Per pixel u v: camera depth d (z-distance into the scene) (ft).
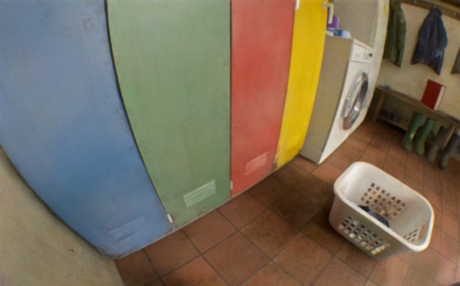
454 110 3.326
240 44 1.481
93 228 1.372
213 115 1.728
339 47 2.295
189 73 1.338
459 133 3.357
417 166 3.455
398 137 4.824
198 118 1.630
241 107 1.913
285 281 1.758
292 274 1.831
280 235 2.354
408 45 3.921
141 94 1.177
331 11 1.850
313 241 2.219
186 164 1.808
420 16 2.876
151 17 0.916
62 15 0.551
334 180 3.270
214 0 1.092
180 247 2.191
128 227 1.665
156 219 1.905
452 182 2.704
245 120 2.060
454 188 2.511
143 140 1.367
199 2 1.039
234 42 1.430
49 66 0.662
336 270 1.780
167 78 1.246
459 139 2.692
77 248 1.175
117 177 1.352
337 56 2.401
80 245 1.271
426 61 3.495
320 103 3.059
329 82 2.737
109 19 0.757
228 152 2.147
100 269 1.333
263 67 1.823
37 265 0.524
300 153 3.932
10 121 0.594
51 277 0.574
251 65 1.702
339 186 2.224
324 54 2.558
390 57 4.549
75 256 1.048
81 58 0.782
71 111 0.891
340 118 3.274
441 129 3.193
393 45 4.222
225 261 2.037
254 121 2.176
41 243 0.700
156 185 1.675
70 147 0.980
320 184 3.199
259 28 1.504
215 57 1.404
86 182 1.170
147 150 1.435
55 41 0.613
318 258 1.980
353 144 4.407
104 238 1.509
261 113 2.187
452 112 3.425
